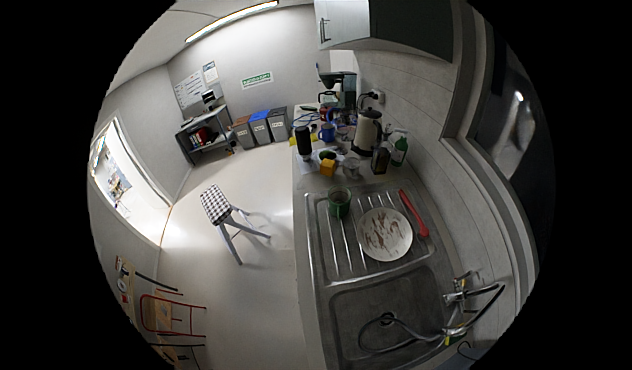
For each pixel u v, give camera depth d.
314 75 2.124
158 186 1.431
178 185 1.976
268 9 0.988
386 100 0.788
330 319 0.319
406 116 0.641
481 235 0.269
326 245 0.490
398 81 0.599
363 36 0.255
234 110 2.326
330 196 0.548
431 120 0.471
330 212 0.557
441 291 0.306
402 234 0.475
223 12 0.574
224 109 2.248
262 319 0.881
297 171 0.731
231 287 1.065
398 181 0.641
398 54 0.491
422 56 0.354
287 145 2.497
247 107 2.353
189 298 0.868
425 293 0.374
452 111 0.354
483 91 0.219
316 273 0.422
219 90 1.860
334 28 0.427
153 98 1.010
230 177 2.094
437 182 0.514
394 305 0.432
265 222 1.560
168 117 1.557
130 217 1.556
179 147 2.007
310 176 0.702
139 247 0.770
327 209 0.582
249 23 1.128
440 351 0.131
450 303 0.257
